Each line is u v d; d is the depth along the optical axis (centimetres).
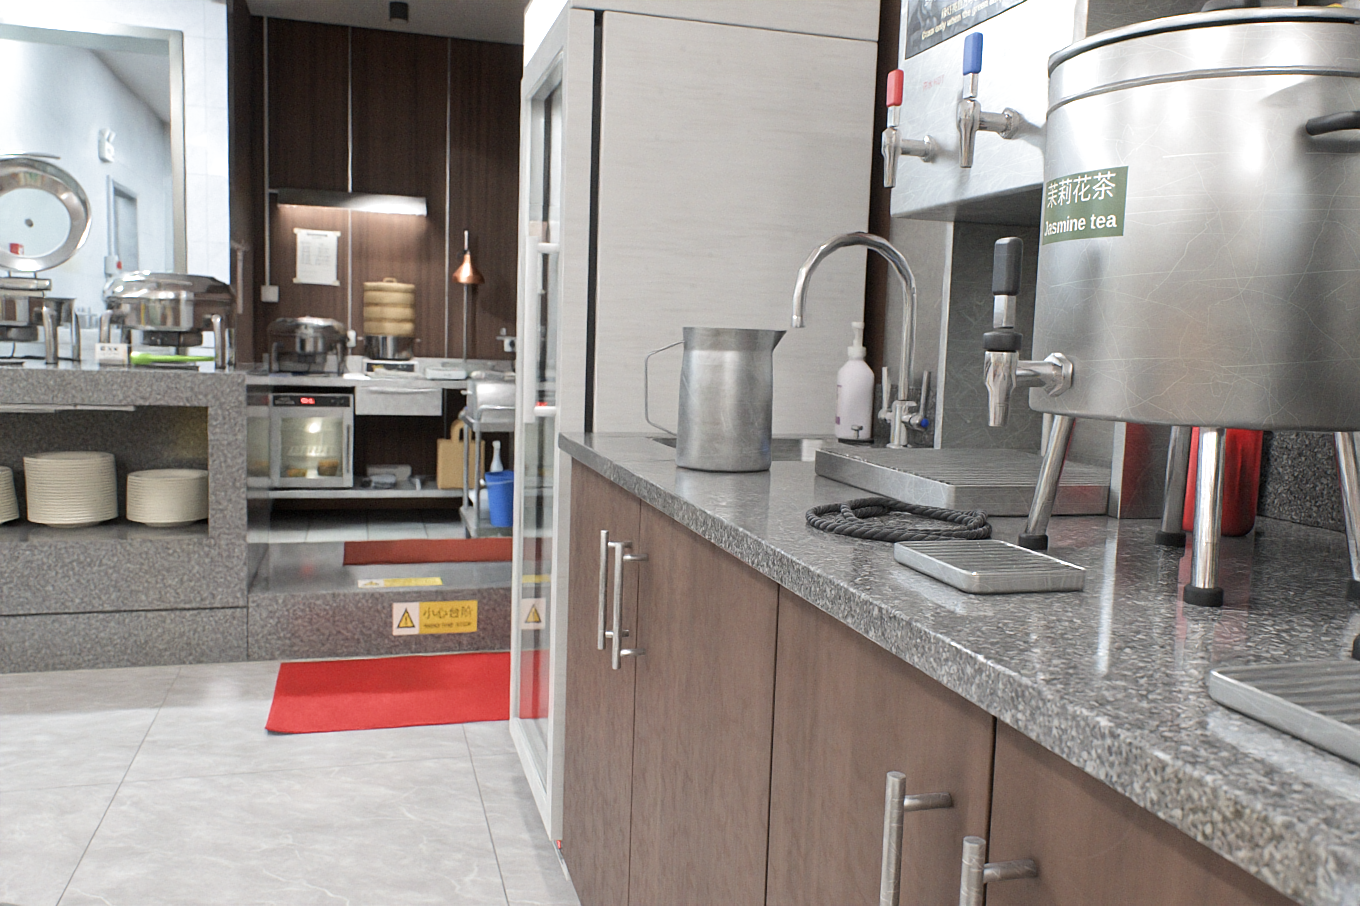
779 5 206.5
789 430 216.0
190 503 364.8
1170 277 78.7
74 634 337.9
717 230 207.7
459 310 662.0
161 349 657.3
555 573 207.0
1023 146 119.3
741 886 110.6
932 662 69.0
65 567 335.2
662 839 139.2
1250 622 74.2
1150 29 78.4
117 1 487.9
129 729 293.1
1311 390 77.2
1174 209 78.3
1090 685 59.0
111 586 339.3
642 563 149.7
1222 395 77.8
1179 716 54.5
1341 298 76.9
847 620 80.9
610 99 199.6
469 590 369.8
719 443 146.3
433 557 414.4
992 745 67.2
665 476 140.6
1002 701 61.5
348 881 216.7
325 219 635.9
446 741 291.4
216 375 341.1
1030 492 116.8
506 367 671.4
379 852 229.0
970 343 153.5
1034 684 58.9
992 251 153.0
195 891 211.3
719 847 117.3
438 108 646.6
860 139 213.7
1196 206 77.5
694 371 147.4
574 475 197.2
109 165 817.8
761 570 98.3
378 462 658.3
